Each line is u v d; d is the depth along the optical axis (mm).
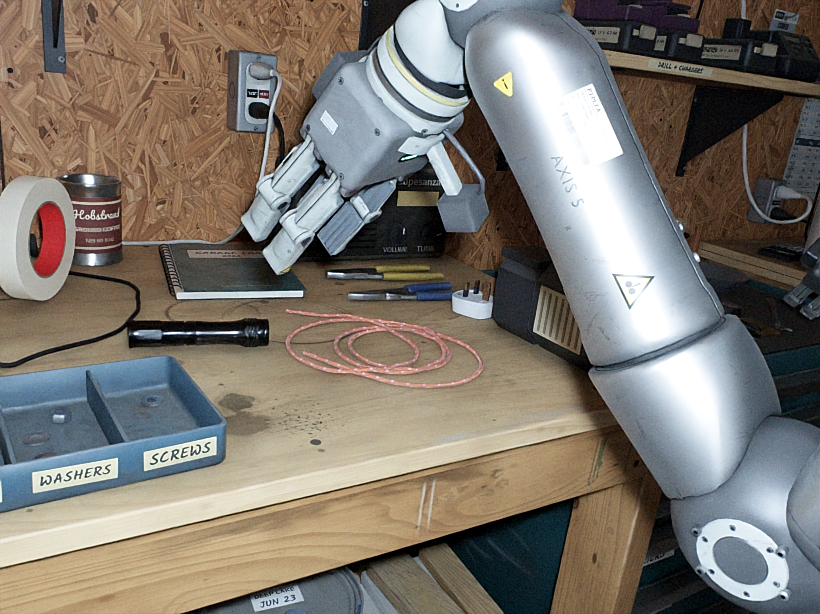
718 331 341
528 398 657
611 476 726
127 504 442
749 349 345
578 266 357
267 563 530
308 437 545
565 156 348
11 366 599
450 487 606
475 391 659
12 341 650
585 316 365
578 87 345
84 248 875
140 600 483
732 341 340
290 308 819
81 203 857
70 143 921
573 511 858
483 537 1249
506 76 351
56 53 877
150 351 663
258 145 1051
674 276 344
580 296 363
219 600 518
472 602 943
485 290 858
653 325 341
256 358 675
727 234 1728
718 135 1472
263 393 607
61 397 544
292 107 1059
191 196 1025
